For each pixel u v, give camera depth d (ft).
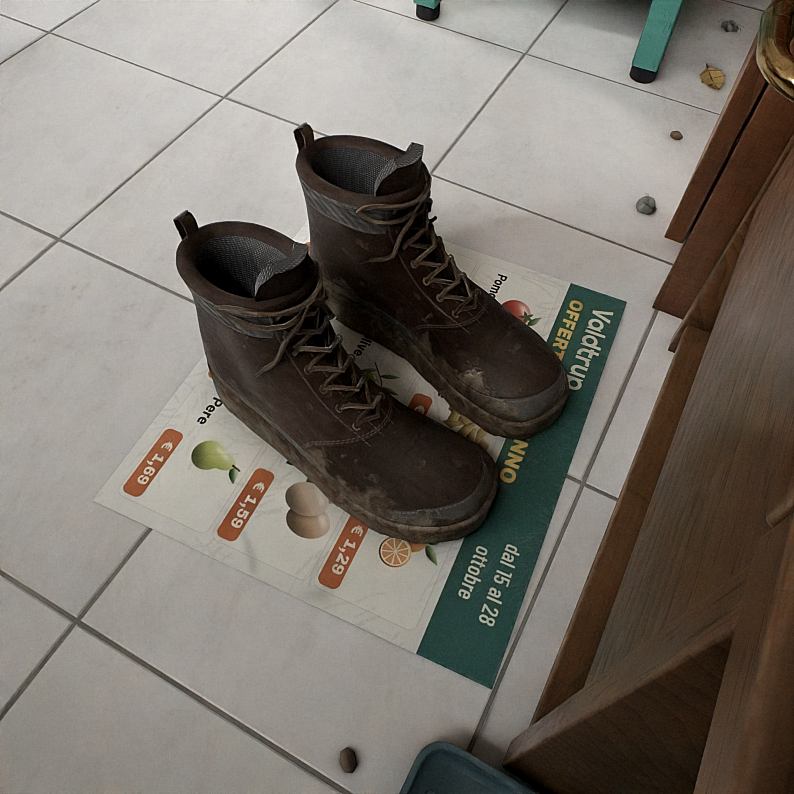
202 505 1.902
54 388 2.103
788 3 0.842
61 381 2.118
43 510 1.883
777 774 0.364
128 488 1.922
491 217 2.577
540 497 1.943
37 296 2.303
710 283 1.974
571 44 3.249
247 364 1.740
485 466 1.792
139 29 3.217
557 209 2.612
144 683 1.647
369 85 3.022
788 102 1.669
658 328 2.302
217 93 2.960
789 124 1.704
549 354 1.975
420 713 1.628
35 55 3.077
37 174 2.640
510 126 2.888
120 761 1.555
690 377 2.010
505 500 1.935
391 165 1.688
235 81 3.011
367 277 2.007
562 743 1.129
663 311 2.337
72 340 2.206
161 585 1.778
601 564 1.689
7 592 1.757
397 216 1.794
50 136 2.768
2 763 1.547
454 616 1.751
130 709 1.615
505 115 2.929
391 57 3.147
